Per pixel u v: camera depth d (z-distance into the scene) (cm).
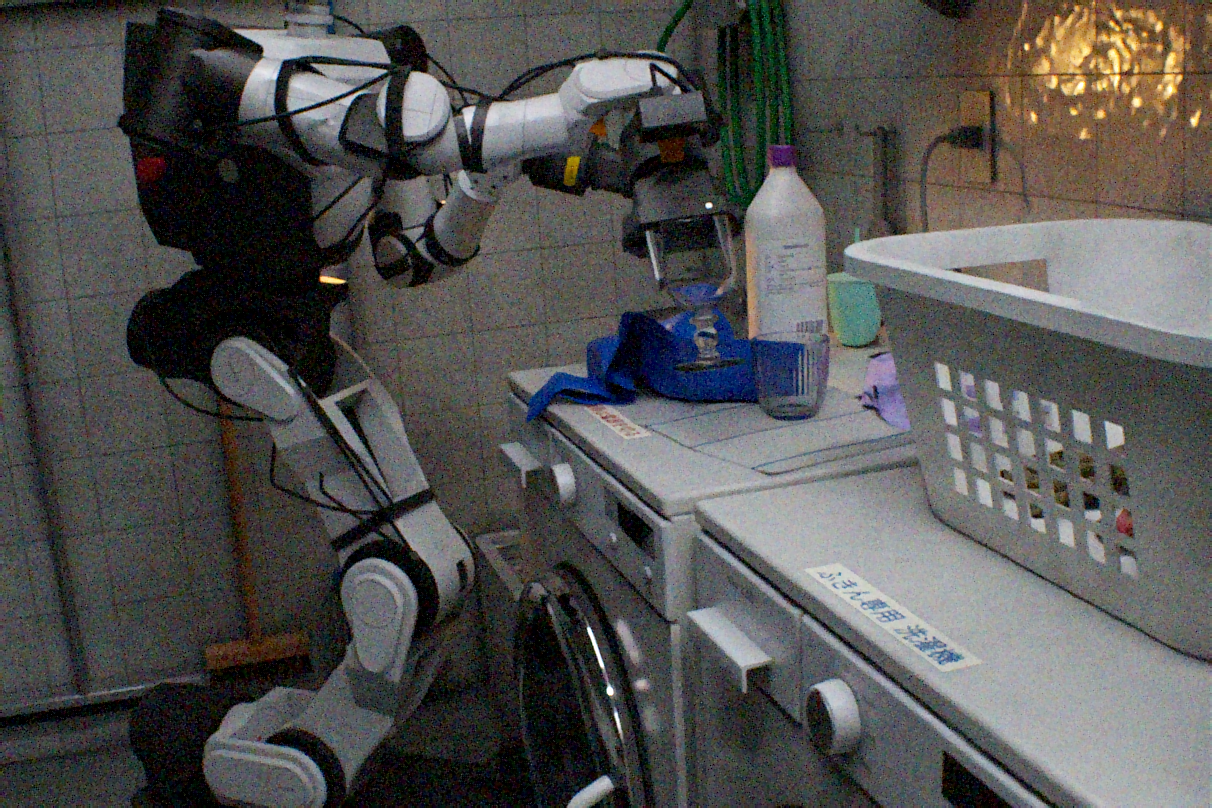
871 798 90.5
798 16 218.8
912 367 104.2
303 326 172.1
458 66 250.2
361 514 173.2
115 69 232.2
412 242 188.6
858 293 173.0
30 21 226.2
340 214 167.9
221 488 253.3
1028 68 160.4
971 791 76.0
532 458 164.5
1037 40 157.7
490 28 250.4
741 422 142.4
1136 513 80.7
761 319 166.9
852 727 89.2
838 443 132.1
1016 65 162.7
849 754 92.0
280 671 264.1
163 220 168.6
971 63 172.2
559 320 266.3
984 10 167.5
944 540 103.5
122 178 236.4
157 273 241.7
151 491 249.4
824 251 166.5
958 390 98.2
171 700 197.0
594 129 171.5
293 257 164.5
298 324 175.0
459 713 265.5
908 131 190.3
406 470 180.1
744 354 147.3
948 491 104.5
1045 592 91.8
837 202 214.7
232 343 170.1
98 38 230.2
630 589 133.3
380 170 147.1
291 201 161.0
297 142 144.2
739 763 114.8
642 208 135.2
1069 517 88.4
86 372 241.5
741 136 248.1
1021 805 71.0
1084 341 80.8
